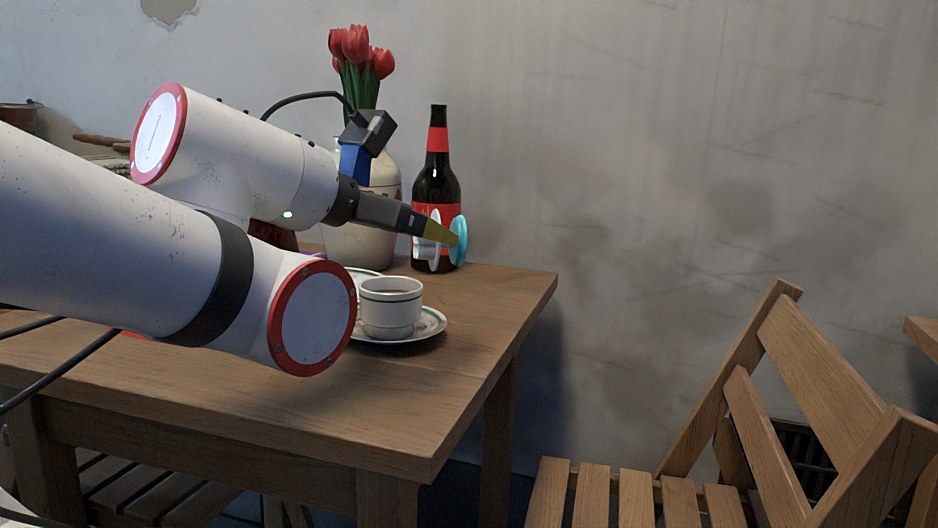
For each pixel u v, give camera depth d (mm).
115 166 1164
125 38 1253
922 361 958
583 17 982
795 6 892
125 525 825
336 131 1162
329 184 514
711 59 942
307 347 394
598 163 1032
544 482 922
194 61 1218
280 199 488
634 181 1021
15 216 243
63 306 281
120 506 832
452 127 1092
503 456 1085
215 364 652
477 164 1095
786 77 918
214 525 1473
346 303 421
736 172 971
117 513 830
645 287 1060
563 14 990
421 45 1073
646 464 1139
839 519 502
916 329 882
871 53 879
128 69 1270
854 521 499
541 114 1040
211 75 1214
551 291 1018
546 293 970
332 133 1166
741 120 951
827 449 567
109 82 1292
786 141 939
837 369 614
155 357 662
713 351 1052
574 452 1179
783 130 937
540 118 1042
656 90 977
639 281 1060
